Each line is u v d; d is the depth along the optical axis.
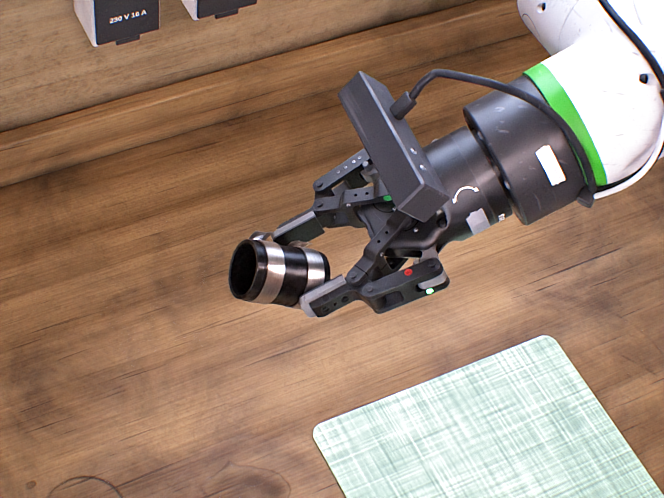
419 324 1.193
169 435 1.091
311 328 1.178
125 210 1.243
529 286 1.235
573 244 1.275
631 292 1.243
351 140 1.334
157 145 1.302
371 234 0.902
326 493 1.072
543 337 1.196
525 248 1.265
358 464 1.090
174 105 1.274
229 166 1.294
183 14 1.226
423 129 1.355
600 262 1.264
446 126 1.362
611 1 0.900
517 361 1.176
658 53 0.852
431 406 1.135
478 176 0.873
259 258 0.874
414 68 1.414
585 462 1.114
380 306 0.881
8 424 1.081
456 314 1.205
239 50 1.304
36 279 1.180
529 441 1.122
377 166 0.836
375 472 1.087
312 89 1.360
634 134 0.859
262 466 1.082
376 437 1.109
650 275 1.260
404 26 1.367
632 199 1.322
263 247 0.882
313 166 1.305
